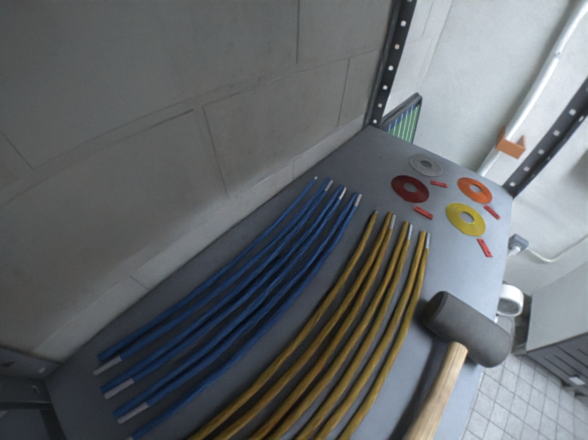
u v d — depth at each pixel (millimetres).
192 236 329
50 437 177
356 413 217
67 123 146
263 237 363
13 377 177
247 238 370
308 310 296
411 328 282
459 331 234
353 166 508
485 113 846
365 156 537
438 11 631
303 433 203
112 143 182
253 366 250
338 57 372
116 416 198
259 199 421
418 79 862
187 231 317
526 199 904
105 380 226
